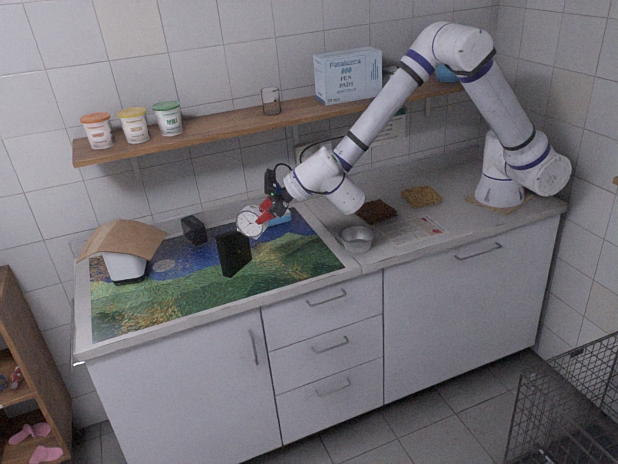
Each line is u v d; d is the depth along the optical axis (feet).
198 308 5.414
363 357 6.727
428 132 7.803
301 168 5.056
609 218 6.457
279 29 6.217
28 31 5.241
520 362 8.361
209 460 6.472
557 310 7.764
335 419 7.094
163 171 6.460
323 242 6.396
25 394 5.965
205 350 5.634
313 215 7.034
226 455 6.554
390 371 7.085
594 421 7.181
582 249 6.997
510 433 6.363
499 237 6.692
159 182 6.505
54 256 6.414
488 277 6.982
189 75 6.051
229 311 5.436
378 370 6.973
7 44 5.223
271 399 6.406
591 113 6.307
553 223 6.996
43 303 6.642
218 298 5.542
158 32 5.712
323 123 7.032
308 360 6.346
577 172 6.738
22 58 5.327
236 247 5.826
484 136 8.279
